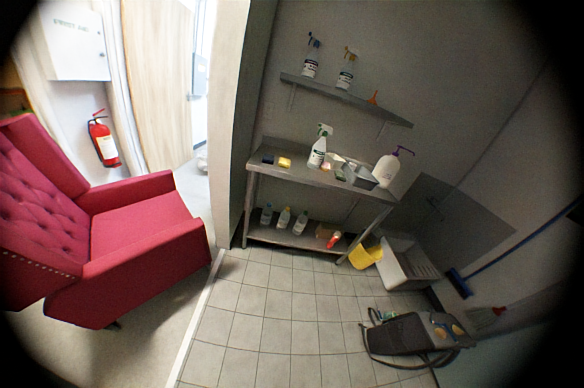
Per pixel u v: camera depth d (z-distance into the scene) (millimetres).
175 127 1616
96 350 383
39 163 339
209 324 683
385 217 1400
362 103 702
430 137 899
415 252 1375
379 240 1280
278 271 1100
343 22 593
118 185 671
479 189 898
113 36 622
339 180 816
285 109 903
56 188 411
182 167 1943
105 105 840
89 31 482
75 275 274
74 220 461
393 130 911
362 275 1217
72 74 499
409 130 895
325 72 758
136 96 968
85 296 314
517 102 614
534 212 511
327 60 719
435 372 531
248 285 949
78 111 661
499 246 674
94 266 339
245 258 1123
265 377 535
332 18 587
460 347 365
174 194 954
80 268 302
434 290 1055
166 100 1327
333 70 747
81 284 296
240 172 942
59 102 532
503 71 540
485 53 519
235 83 484
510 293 526
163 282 614
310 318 845
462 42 525
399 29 568
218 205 848
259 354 621
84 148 770
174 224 747
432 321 505
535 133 528
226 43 405
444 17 479
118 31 635
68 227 404
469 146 884
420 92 743
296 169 785
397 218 1396
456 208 1074
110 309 412
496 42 466
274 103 884
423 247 1324
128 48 736
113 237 547
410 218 1389
